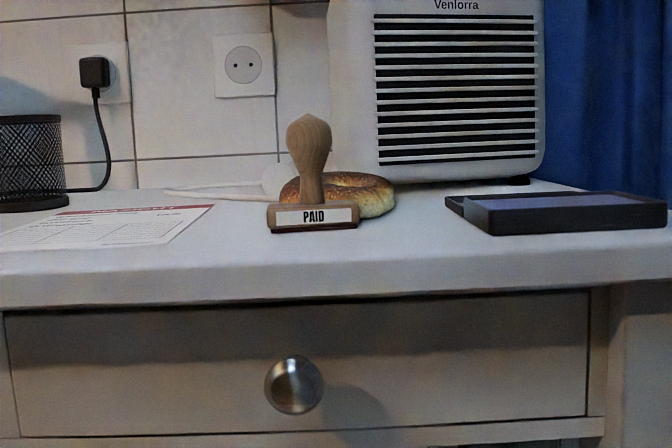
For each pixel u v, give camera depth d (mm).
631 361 338
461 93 588
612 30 770
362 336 354
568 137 761
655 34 754
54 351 356
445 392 359
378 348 355
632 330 335
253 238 378
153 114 812
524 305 351
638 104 759
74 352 356
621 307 338
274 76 797
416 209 480
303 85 807
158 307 361
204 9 793
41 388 360
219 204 581
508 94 599
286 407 327
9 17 794
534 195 413
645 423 343
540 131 616
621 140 787
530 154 612
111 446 367
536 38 601
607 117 787
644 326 335
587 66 751
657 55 765
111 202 651
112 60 794
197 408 361
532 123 608
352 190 438
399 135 578
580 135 760
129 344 356
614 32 771
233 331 354
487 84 593
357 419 362
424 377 358
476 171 610
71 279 311
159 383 359
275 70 804
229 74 796
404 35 569
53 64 803
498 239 338
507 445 793
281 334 354
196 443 366
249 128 815
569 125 759
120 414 362
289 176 584
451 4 575
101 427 363
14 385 360
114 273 311
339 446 366
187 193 662
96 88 781
